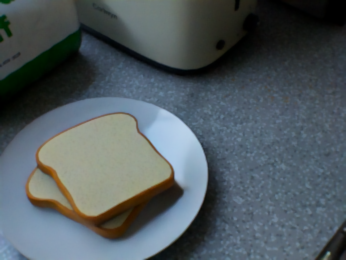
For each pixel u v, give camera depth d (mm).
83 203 409
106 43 619
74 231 426
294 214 441
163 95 552
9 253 419
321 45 610
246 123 520
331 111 531
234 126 517
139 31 551
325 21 645
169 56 550
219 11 517
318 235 426
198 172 454
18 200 441
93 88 562
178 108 537
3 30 482
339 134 507
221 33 545
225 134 510
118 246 408
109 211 404
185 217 421
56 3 521
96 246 410
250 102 542
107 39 607
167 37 530
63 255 400
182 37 522
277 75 572
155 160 445
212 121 523
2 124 524
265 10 665
